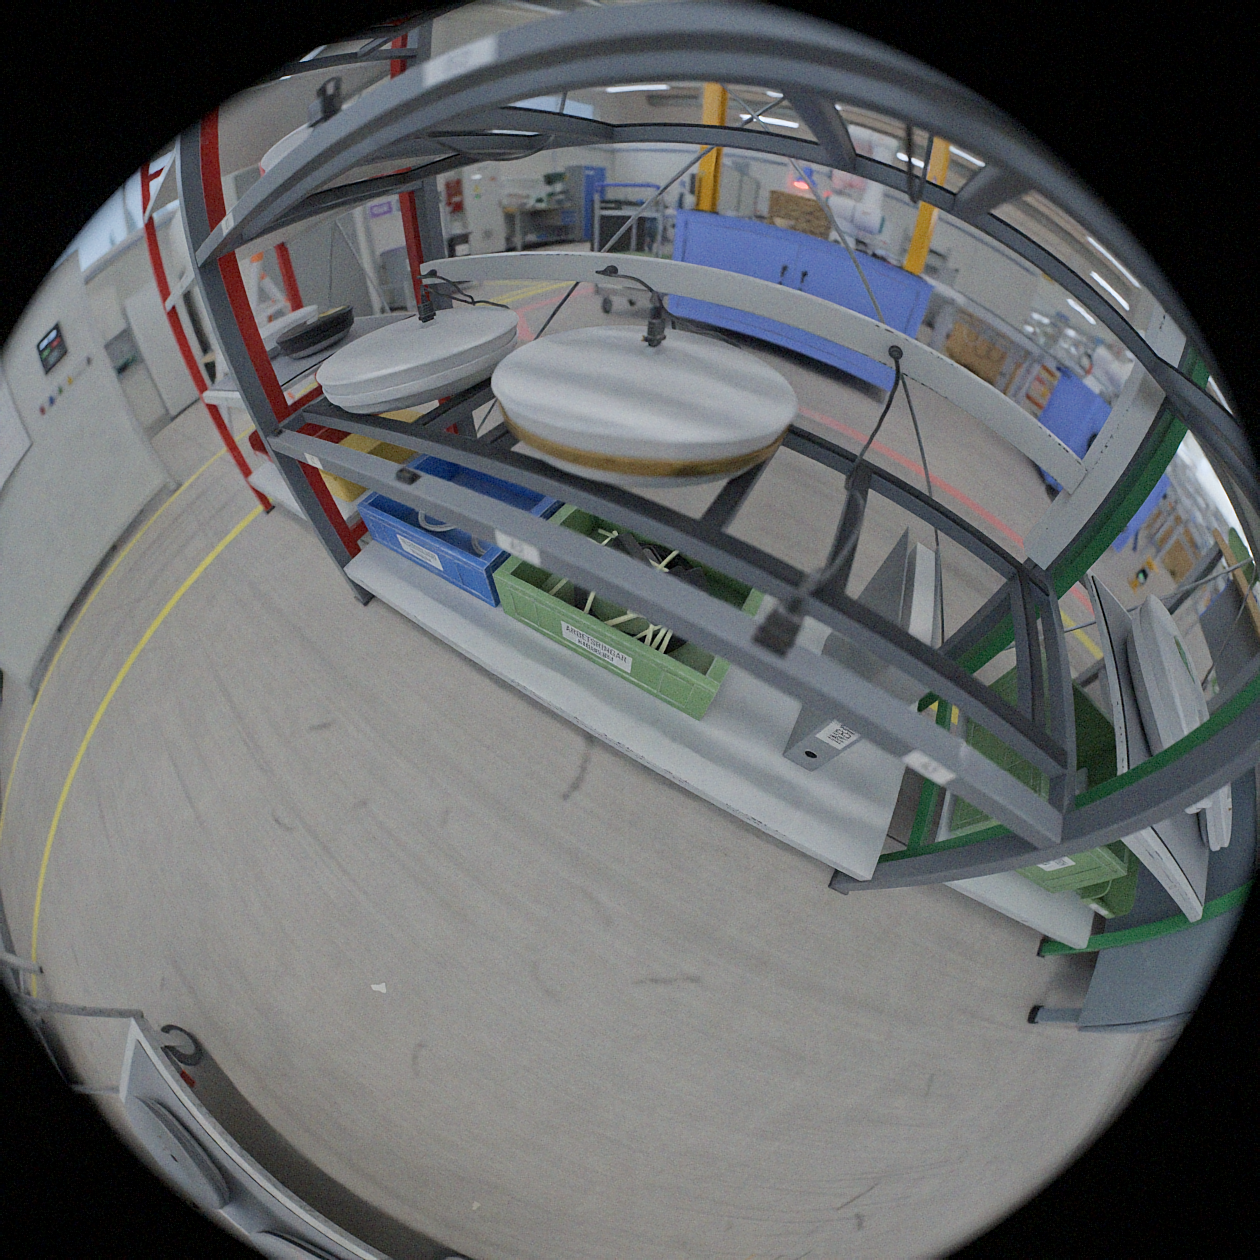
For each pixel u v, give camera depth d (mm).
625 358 389
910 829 708
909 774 768
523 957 607
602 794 757
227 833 654
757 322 1715
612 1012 562
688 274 396
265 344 612
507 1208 294
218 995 453
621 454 331
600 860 698
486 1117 433
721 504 382
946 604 1013
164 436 1991
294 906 604
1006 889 466
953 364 299
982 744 550
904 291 1104
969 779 254
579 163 4132
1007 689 531
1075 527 305
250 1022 443
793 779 632
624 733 669
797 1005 552
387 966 574
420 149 162
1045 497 1560
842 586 337
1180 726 133
